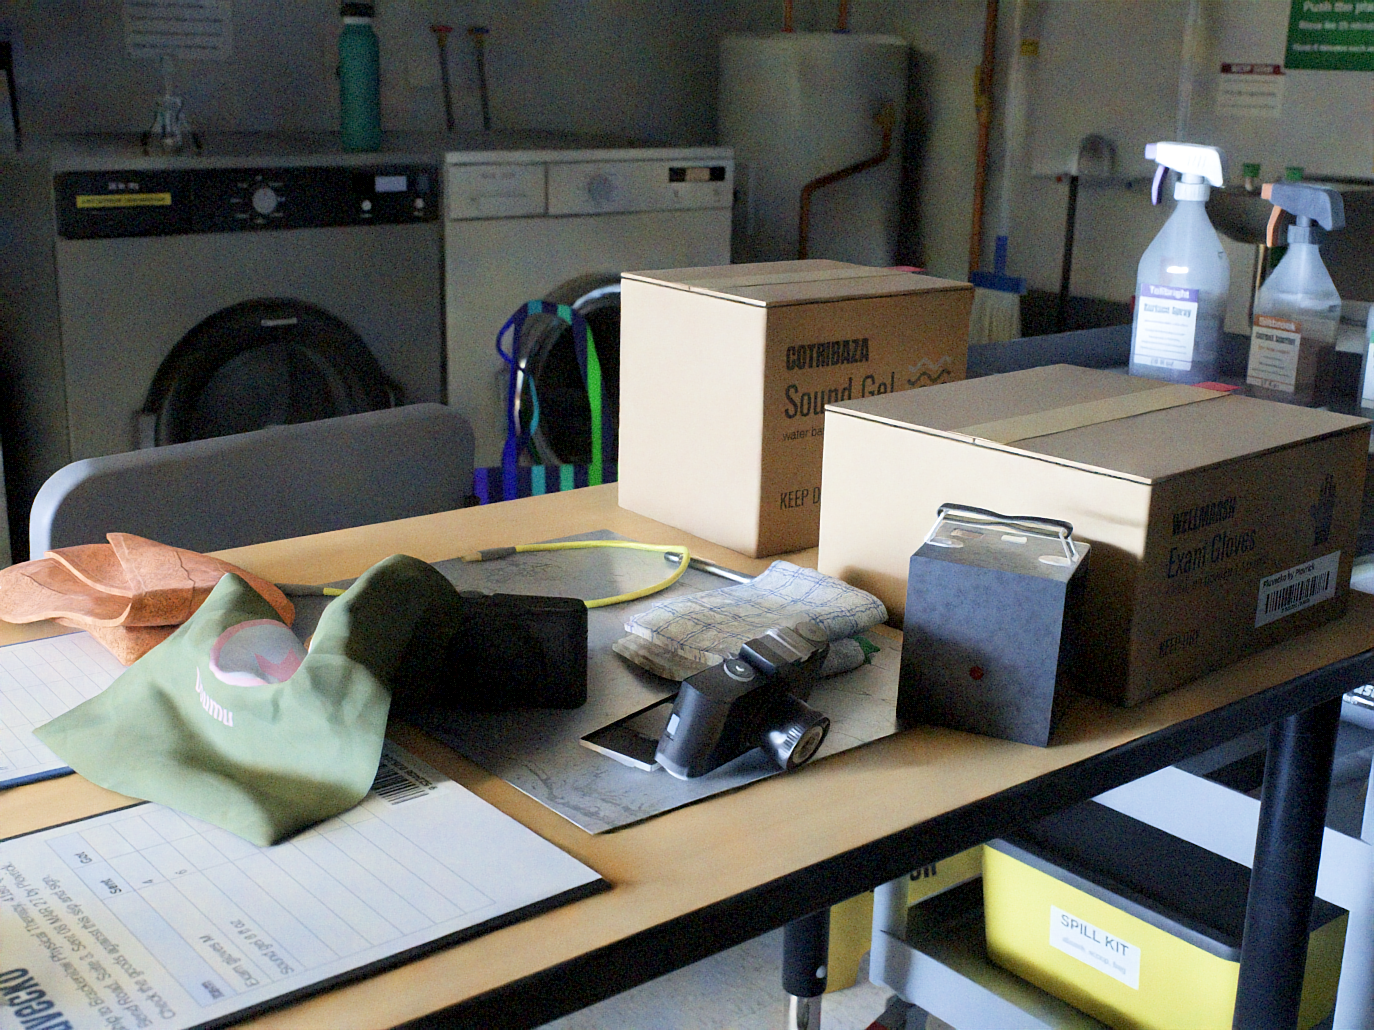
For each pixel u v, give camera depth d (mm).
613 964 775
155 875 821
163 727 951
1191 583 1098
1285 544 1178
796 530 1393
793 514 1387
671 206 3334
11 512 2969
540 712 1038
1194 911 1743
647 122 4314
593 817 898
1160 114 3790
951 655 1020
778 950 2233
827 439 1233
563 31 4088
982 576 999
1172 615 1090
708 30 4374
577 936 782
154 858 837
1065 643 1015
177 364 2718
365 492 1598
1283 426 1200
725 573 1307
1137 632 1064
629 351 1471
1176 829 1582
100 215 2583
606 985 775
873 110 4054
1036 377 1359
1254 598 1164
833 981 2132
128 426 2719
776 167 4062
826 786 950
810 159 4040
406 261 2980
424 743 993
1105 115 3904
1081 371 1392
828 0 4536
